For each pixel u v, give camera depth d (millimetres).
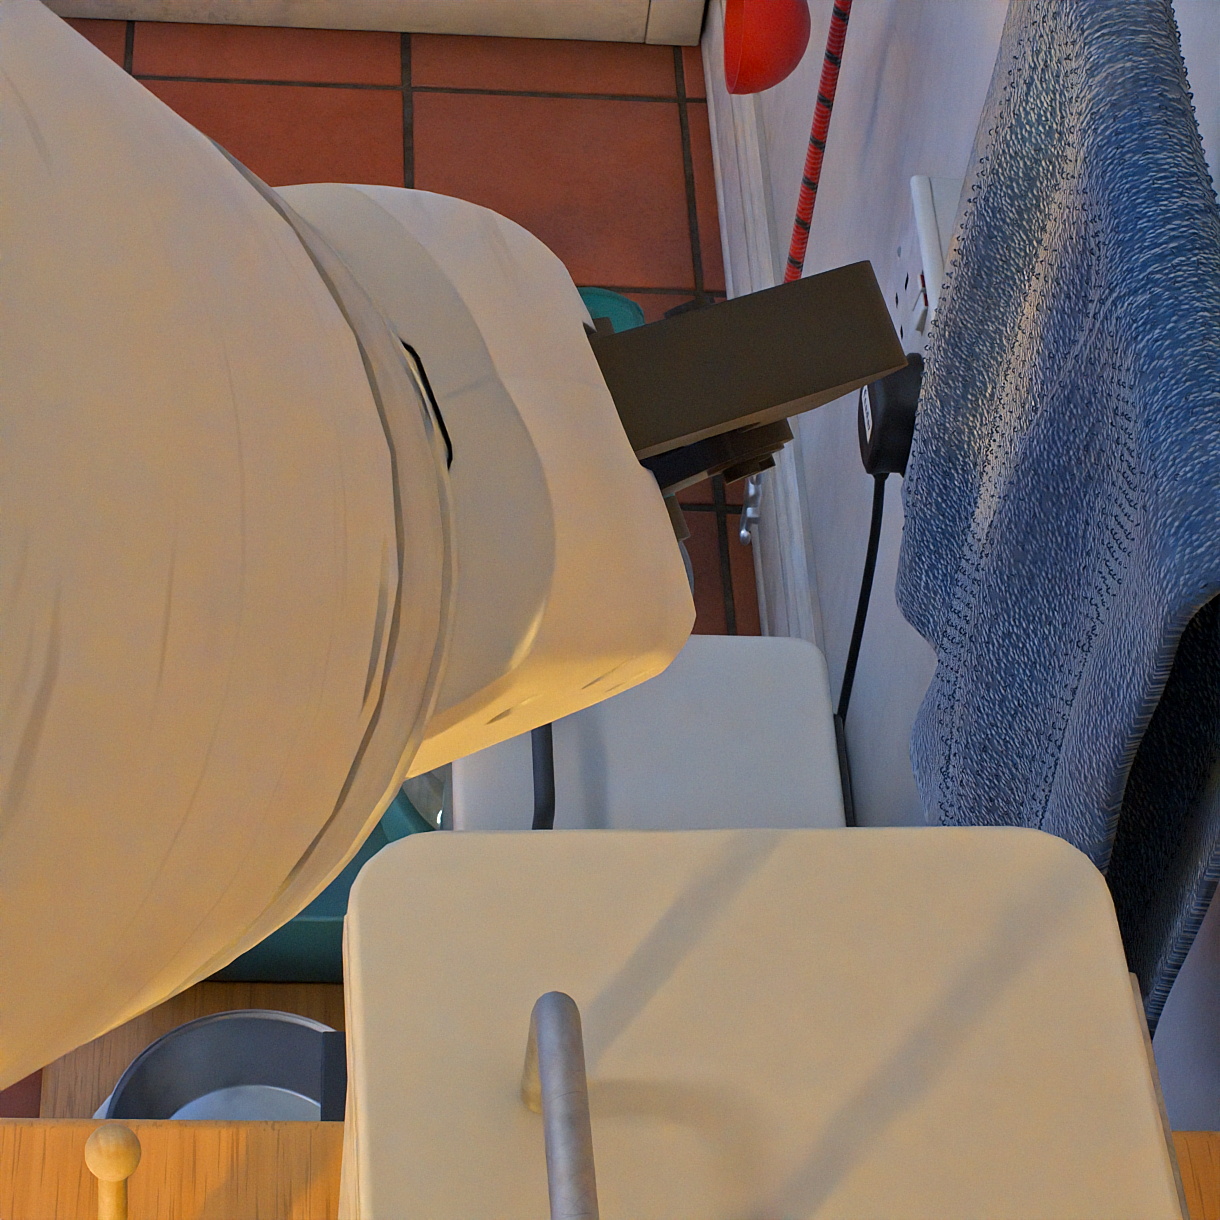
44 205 152
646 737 1536
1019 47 1132
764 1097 705
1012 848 754
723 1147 696
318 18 2531
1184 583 931
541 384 300
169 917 194
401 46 2539
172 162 189
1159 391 974
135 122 182
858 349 367
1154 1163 704
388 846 738
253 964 1811
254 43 2522
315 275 243
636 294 2388
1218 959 1221
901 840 752
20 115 154
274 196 259
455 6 2529
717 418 354
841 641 2006
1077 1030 724
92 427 152
